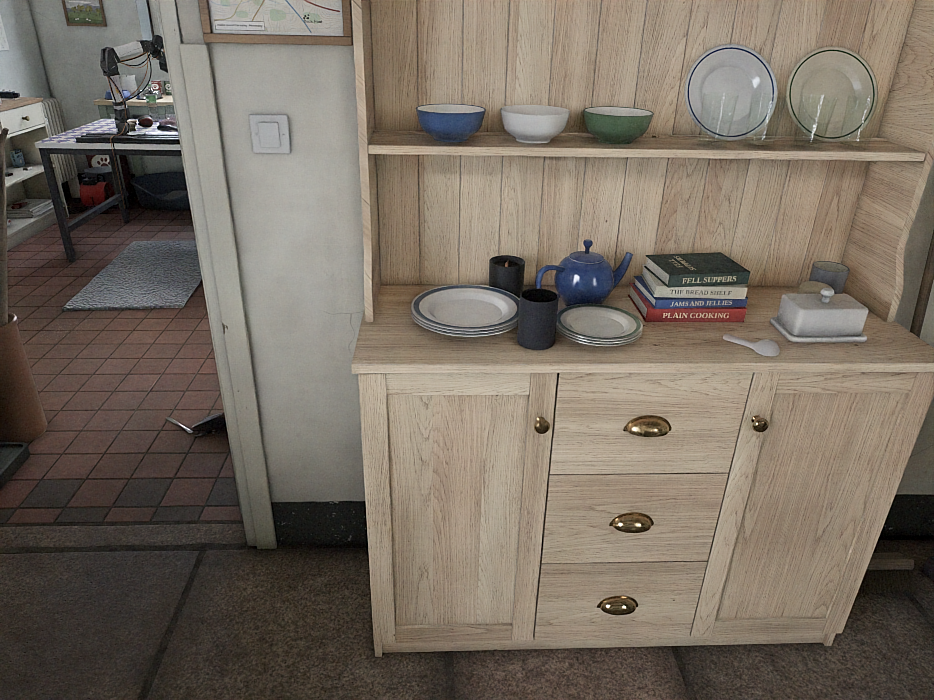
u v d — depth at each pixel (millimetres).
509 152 1408
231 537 2150
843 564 1676
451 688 1696
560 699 1673
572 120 1559
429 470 1490
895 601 1974
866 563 1666
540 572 1633
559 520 1561
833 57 1513
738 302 1550
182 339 3382
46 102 5198
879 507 1586
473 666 1750
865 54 1522
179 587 1964
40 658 1743
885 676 1750
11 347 2435
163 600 1919
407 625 1703
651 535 1594
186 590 1958
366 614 1891
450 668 1747
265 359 1826
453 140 1438
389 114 1535
